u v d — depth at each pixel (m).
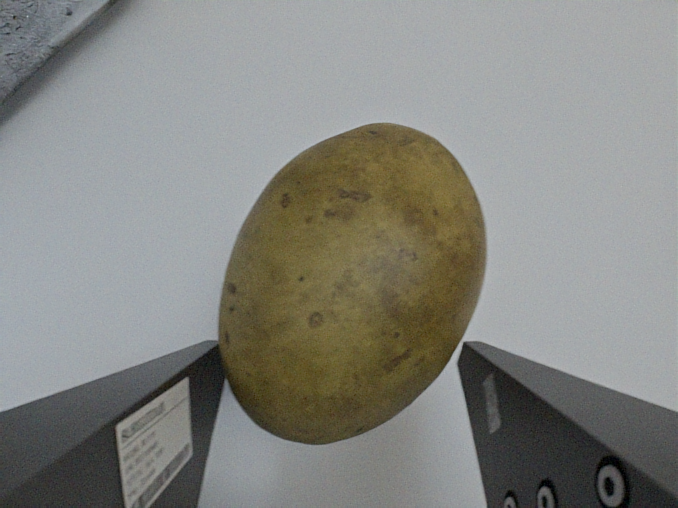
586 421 0.056
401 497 0.143
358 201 0.091
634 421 0.054
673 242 0.183
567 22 0.204
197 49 0.169
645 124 0.197
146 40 0.167
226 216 0.156
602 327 0.168
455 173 0.106
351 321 0.086
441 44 0.186
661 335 0.172
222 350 0.105
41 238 0.145
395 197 0.092
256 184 0.160
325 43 0.177
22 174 0.148
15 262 0.141
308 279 0.088
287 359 0.088
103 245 0.148
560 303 0.167
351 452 0.145
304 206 0.094
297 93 0.170
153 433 0.071
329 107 0.171
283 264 0.092
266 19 0.176
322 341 0.086
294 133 0.167
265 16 0.177
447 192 0.099
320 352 0.087
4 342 0.135
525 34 0.196
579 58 0.198
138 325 0.144
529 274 0.168
